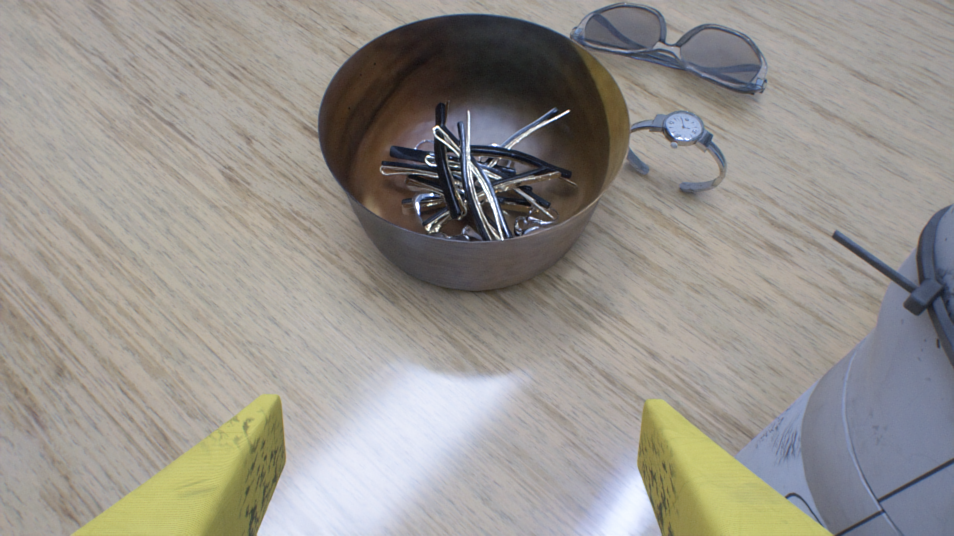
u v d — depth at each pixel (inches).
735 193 17.98
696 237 17.20
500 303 16.07
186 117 19.00
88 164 18.03
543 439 14.36
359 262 16.60
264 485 4.74
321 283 16.26
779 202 17.85
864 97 19.98
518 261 14.37
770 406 14.86
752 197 17.92
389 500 13.64
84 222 17.05
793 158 18.67
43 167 17.95
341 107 15.63
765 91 20.03
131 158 18.17
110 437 14.19
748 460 10.64
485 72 17.58
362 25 21.19
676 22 21.59
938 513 6.39
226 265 16.47
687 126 16.40
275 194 17.64
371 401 14.73
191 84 19.68
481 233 15.44
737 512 3.82
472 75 17.66
